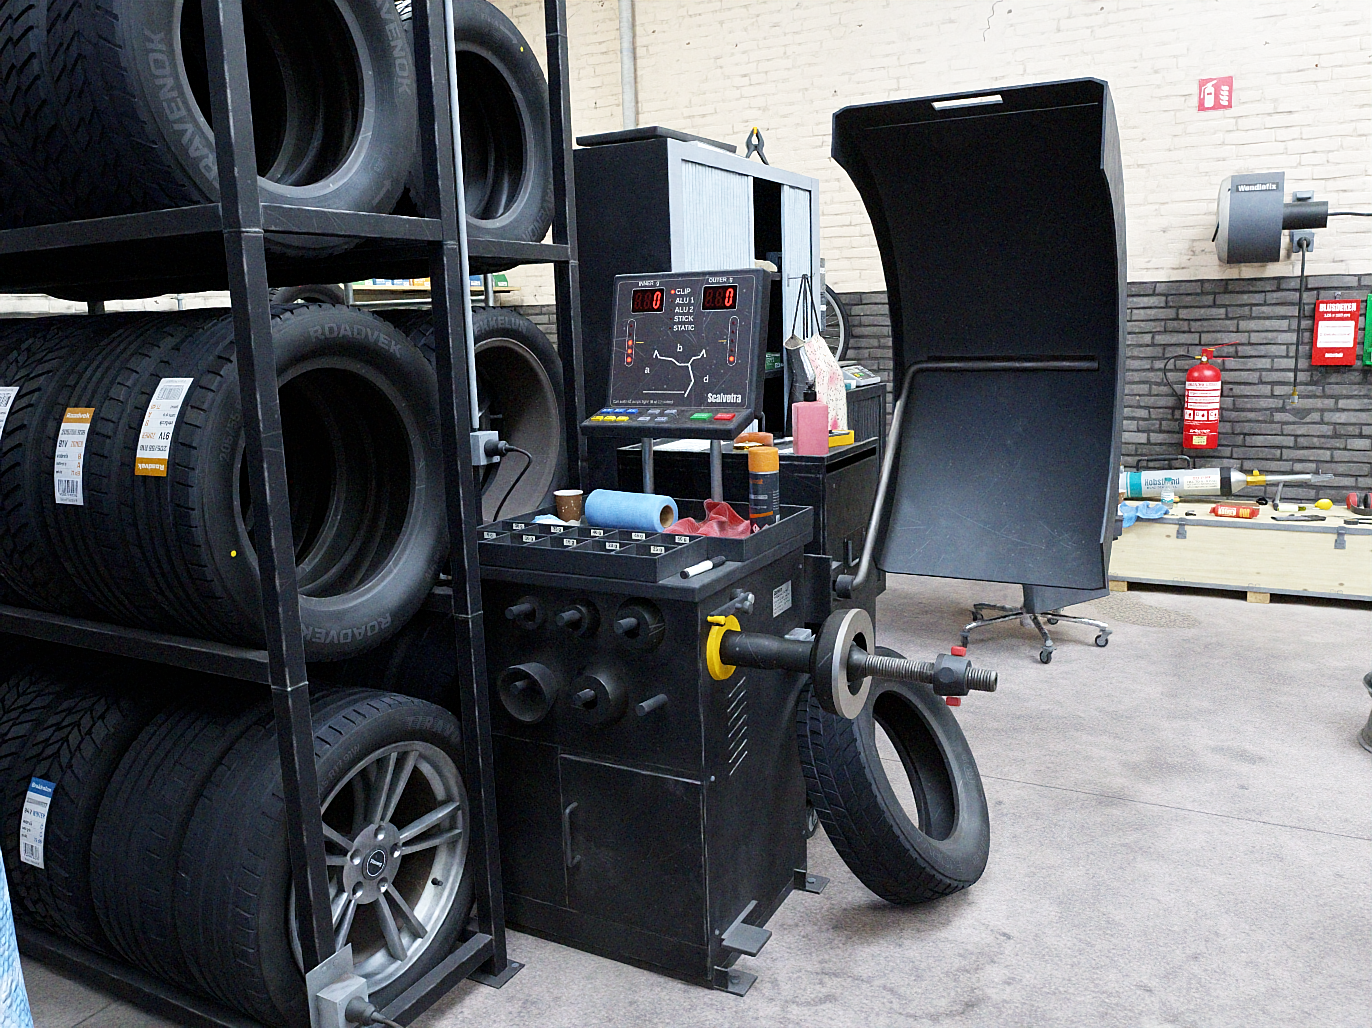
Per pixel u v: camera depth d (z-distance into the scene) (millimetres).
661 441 2936
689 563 2053
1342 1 4669
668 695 2024
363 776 2258
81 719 2031
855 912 2373
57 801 1943
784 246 3816
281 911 1726
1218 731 3303
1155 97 5087
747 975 2144
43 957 2159
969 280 2544
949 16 5465
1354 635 4194
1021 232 2415
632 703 2067
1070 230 2366
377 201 1913
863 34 5685
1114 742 3249
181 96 1556
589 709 2060
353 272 2602
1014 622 4526
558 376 2758
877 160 2358
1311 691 3611
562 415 2798
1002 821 2772
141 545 1654
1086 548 2435
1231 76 4918
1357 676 3737
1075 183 2269
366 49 1902
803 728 2317
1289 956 2150
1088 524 2459
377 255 2367
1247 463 5179
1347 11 4667
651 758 2069
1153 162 5140
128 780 1892
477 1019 2043
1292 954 2156
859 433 4659
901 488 2689
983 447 2624
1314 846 2583
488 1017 2048
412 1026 2027
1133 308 5303
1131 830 2699
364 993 1761
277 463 1601
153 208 1643
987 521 2564
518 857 2282
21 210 1773
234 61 1490
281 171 1997
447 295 1918
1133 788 2934
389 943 2028
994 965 2162
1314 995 2024
